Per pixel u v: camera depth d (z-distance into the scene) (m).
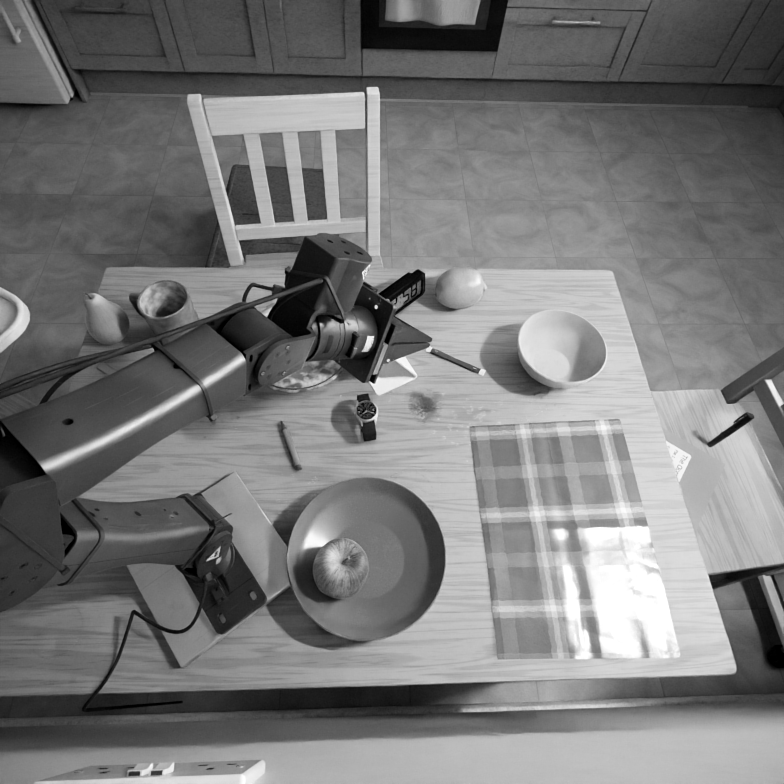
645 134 2.476
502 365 0.915
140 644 0.679
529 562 0.749
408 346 0.649
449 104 2.533
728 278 2.044
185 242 2.025
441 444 0.836
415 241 2.077
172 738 0.757
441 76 2.369
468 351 0.927
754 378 1.158
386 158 2.318
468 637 0.699
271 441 0.827
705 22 2.215
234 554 0.712
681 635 0.710
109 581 0.715
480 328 0.952
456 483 0.805
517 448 0.836
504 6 2.113
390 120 2.453
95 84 2.418
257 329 0.458
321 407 0.860
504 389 0.891
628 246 2.109
